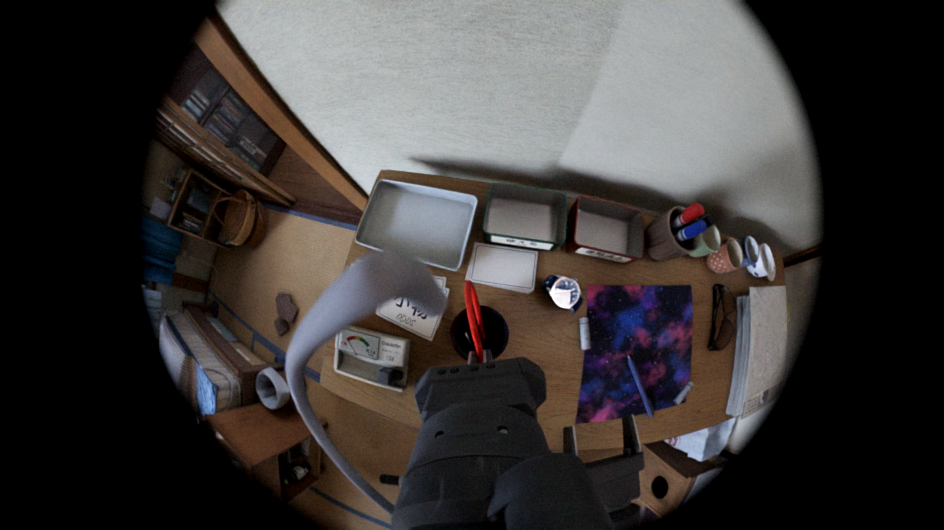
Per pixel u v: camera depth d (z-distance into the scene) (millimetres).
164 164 619
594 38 186
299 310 1077
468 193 446
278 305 1032
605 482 141
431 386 161
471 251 405
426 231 418
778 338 223
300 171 1445
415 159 507
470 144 423
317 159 546
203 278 1069
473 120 360
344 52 246
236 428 393
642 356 317
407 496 52
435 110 351
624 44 179
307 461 645
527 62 240
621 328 340
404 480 66
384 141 456
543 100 292
